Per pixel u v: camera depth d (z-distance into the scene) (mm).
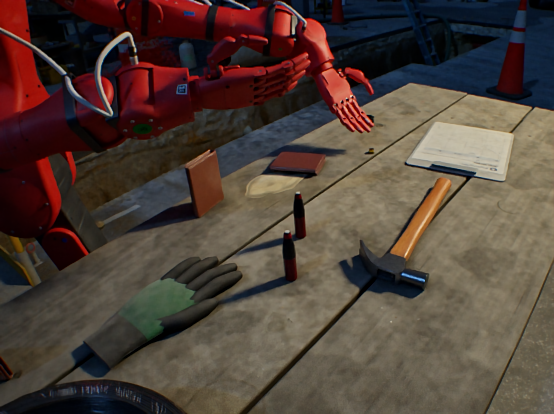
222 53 587
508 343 558
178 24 909
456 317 602
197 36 941
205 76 604
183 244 771
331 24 8304
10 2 681
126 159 3750
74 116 564
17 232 833
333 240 765
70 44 5933
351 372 533
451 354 549
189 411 493
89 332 598
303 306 633
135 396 398
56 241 903
